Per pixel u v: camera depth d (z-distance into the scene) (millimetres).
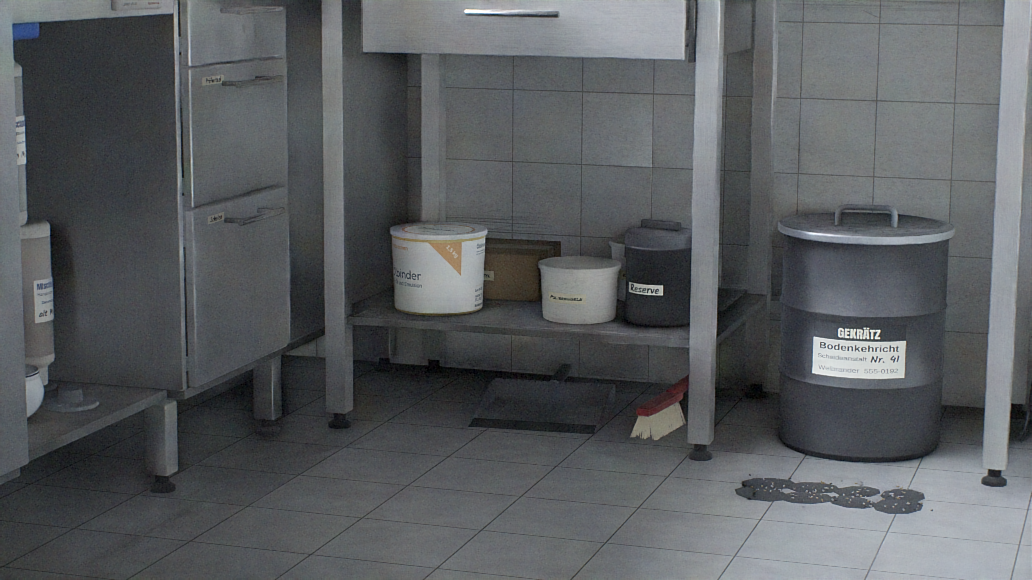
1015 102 3202
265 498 3218
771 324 3985
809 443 3497
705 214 3393
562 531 3048
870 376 3430
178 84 3168
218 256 3302
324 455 3489
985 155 3798
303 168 3656
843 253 3406
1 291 2681
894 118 3841
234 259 3361
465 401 3907
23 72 3242
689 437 3469
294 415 3782
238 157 3352
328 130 3586
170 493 3243
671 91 3970
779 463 3456
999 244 3247
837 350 3437
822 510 3171
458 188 4146
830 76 3866
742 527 3075
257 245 3444
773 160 3884
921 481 3347
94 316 3276
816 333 3456
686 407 3869
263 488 3276
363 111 3916
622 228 4049
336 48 3555
